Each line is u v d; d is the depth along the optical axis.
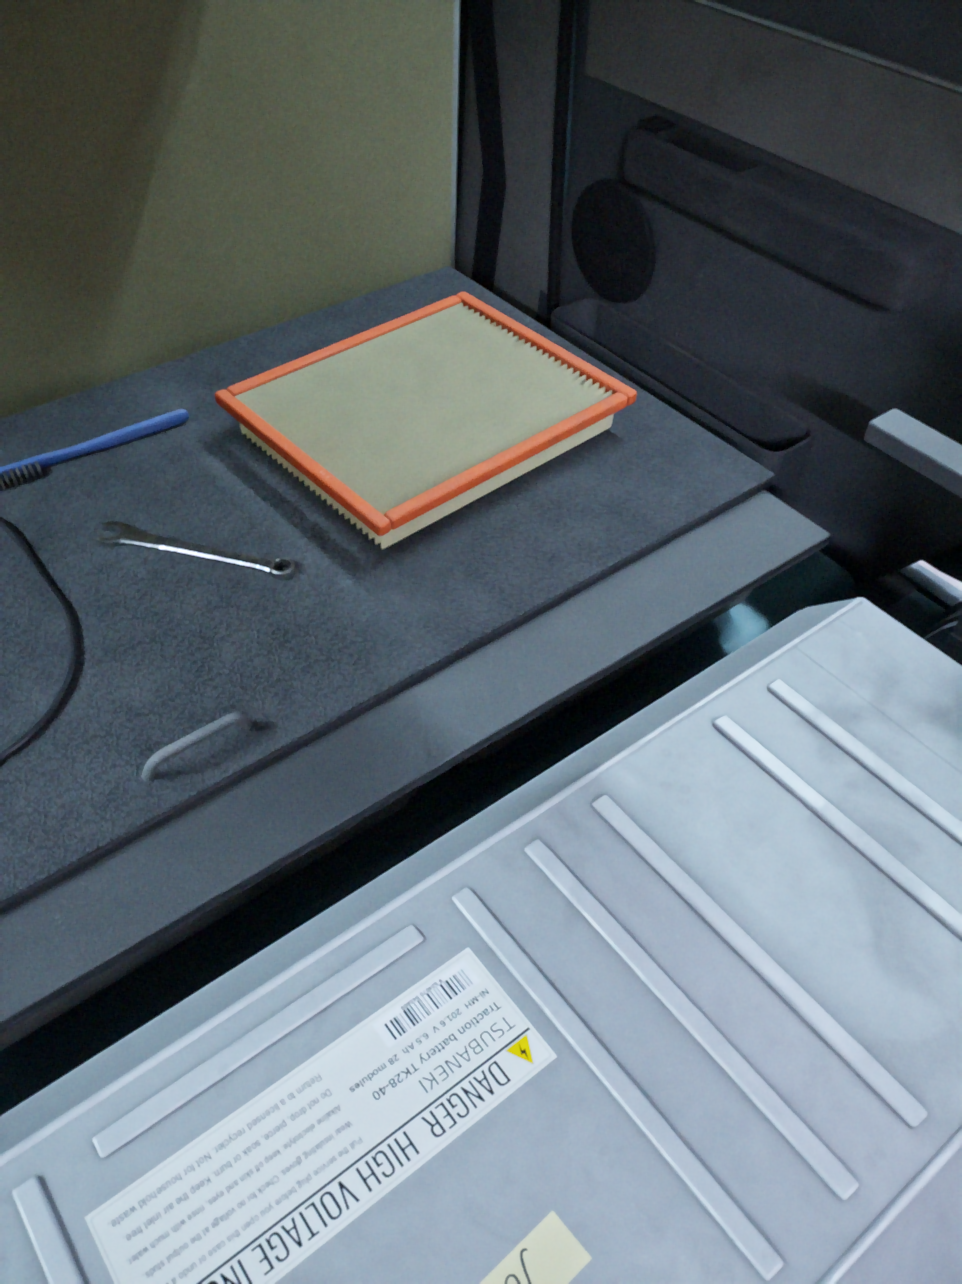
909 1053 0.492
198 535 0.802
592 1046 0.487
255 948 0.727
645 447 0.897
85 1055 0.672
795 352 1.055
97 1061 0.514
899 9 0.827
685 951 0.525
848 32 0.869
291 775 0.661
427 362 0.922
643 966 0.515
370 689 0.697
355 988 0.508
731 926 0.532
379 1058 0.484
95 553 0.785
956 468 0.713
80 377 0.985
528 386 0.898
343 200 1.045
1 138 0.816
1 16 0.765
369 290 1.136
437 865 0.568
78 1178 0.445
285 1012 0.496
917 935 0.535
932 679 0.660
